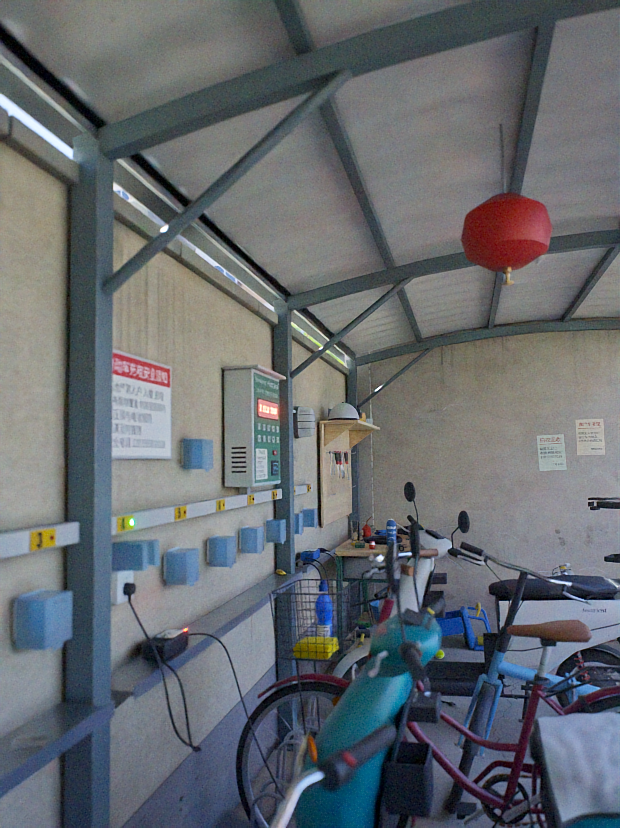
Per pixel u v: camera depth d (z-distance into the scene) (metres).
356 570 4.263
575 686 2.037
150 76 1.592
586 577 3.356
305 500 4.003
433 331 5.327
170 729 2.130
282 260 3.027
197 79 1.624
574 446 5.130
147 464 2.037
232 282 2.741
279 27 1.516
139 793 1.921
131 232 1.986
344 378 5.452
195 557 2.370
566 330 5.093
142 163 1.898
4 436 1.410
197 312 2.463
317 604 2.385
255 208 2.419
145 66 1.567
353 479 5.403
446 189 2.594
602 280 4.082
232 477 2.640
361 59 1.506
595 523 5.054
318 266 3.208
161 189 2.014
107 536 1.629
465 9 1.454
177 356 2.277
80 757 1.544
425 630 1.599
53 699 1.544
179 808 2.166
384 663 1.700
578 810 1.391
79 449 1.601
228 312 2.790
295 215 2.573
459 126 2.076
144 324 2.048
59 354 1.611
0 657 1.375
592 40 1.730
